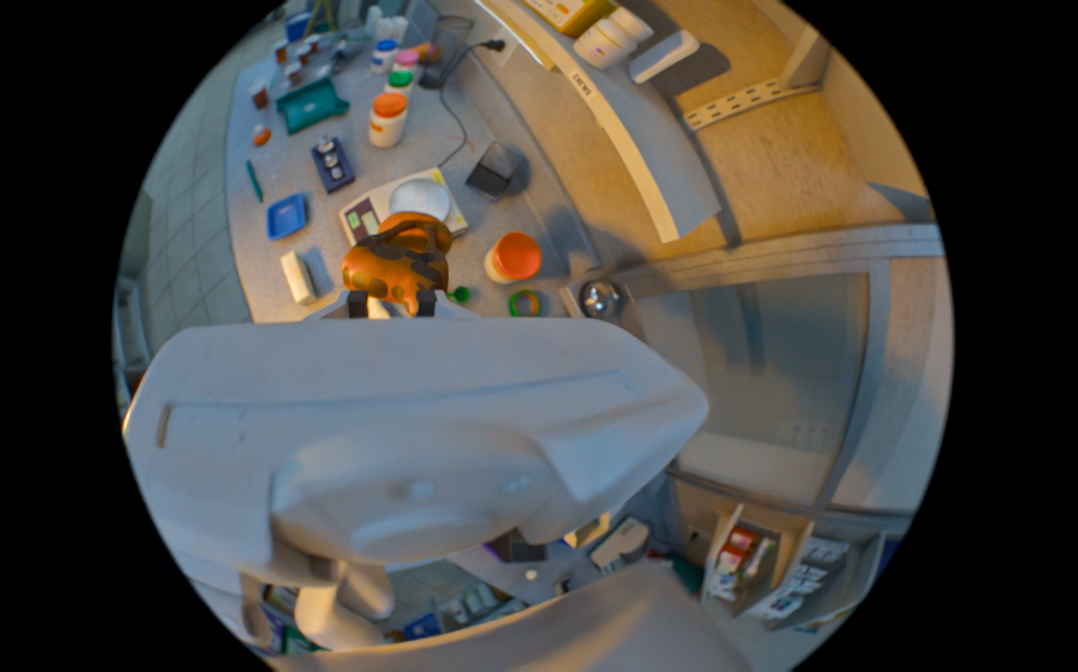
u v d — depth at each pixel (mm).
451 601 1088
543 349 84
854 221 107
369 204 330
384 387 51
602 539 669
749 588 526
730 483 464
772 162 168
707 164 242
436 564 1195
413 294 149
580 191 440
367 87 309
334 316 84
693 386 75
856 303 156
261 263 260
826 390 971
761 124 146
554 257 564
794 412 1080
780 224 205
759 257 234
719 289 1604
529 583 527
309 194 297
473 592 1153
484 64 356
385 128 306
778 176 172
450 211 400
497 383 64
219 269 600
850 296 184
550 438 52
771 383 1420
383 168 367
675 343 655
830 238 137
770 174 180
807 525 259
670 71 179
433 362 64
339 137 307
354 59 262
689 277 339
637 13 124
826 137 82
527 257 441
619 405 73
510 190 507
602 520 413
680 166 196
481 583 1210
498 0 97
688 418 55
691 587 683
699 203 211
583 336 101
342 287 349
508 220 505
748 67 99
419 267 163
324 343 55
